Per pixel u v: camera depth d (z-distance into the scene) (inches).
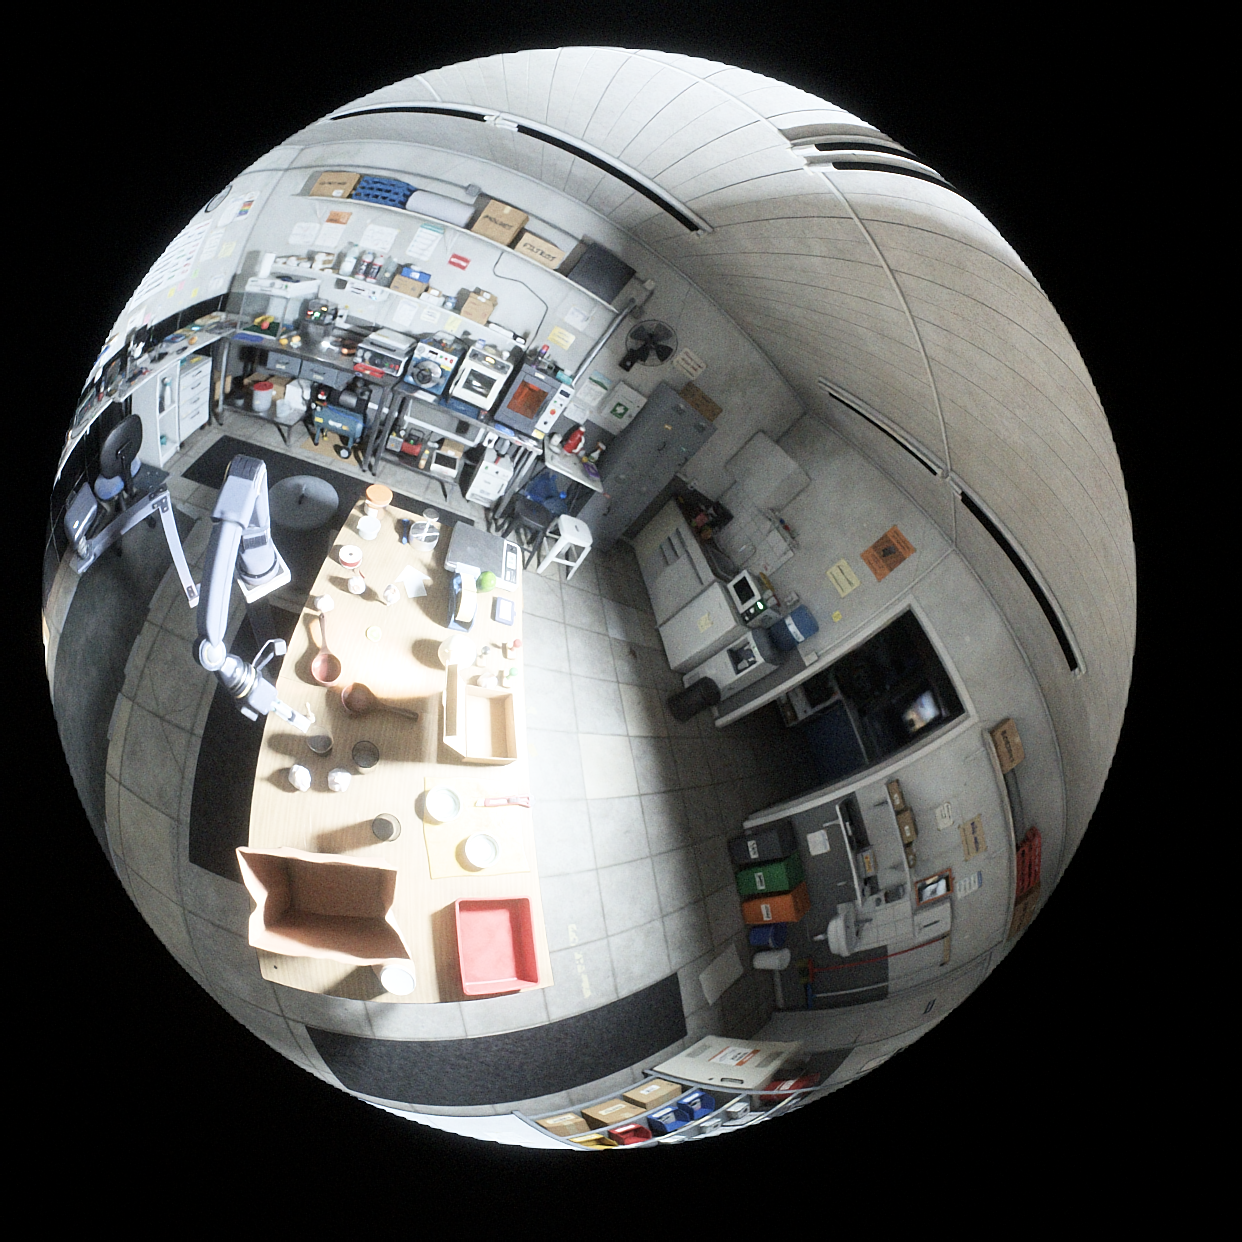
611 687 103.16
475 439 116.00
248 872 8.35
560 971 42.57
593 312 85.89
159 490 10.82
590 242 66.89
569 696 91.89
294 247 39.59
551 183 47.64
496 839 28.68
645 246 68.56
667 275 76.66
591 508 130.38
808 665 97.64
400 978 12.67
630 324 90.17
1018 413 12.97
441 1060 16.08
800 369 81.41
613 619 124.33
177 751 25.70
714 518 139.76
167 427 37.90
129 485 22.16
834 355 53.07
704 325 90.78
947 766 49.84
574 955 46.50
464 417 86.39
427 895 21.80
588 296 81.51
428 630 40.15
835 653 90.71
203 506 49.34
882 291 21.62
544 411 94.02
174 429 40.06
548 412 95.15
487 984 17.55
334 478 83.91
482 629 45.37
